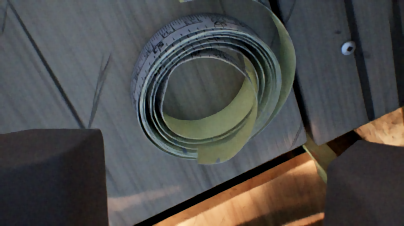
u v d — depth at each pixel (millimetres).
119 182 246
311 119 261
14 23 197
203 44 210
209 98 238
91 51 211
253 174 1227
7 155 67
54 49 207
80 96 219
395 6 242
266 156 264
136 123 233
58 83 214
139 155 242
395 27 248
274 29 230
